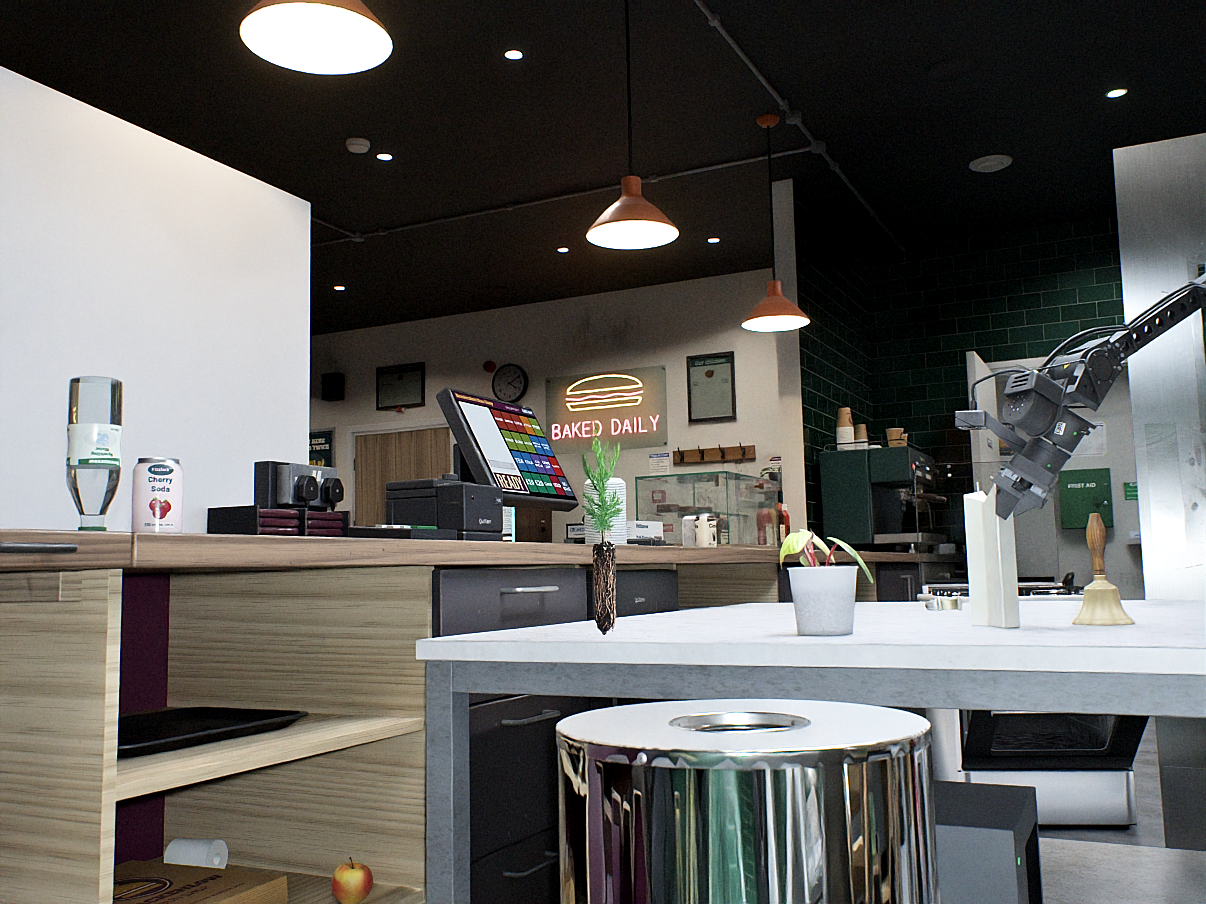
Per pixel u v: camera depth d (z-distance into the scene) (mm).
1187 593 3054
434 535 1899
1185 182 3146
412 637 1767
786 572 3390
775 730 1046
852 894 929
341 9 2305
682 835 934
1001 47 4379
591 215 6308
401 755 1757
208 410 2424
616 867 967
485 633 1692
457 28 4124
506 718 1907
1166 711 1155
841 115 4995
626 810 964
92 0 3881
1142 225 3185
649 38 4233
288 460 2647
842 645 1298
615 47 4299
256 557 1378
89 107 2194
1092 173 5823
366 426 8917
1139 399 3148
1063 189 6060
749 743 969
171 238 2362
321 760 1828
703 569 3472
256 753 1430
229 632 1943
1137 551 9307
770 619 1945
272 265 2642
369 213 6191
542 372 8232
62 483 2080
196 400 2395
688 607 3354
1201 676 1144
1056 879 2206
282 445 2631
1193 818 3001
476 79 4549
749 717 1176
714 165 5543
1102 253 6564
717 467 7540
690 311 7732
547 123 5008
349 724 1689
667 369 7773
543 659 1471
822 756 932
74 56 4288
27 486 2013
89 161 2185
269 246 2637
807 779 929
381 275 7466
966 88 4746
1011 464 1531
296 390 2689
